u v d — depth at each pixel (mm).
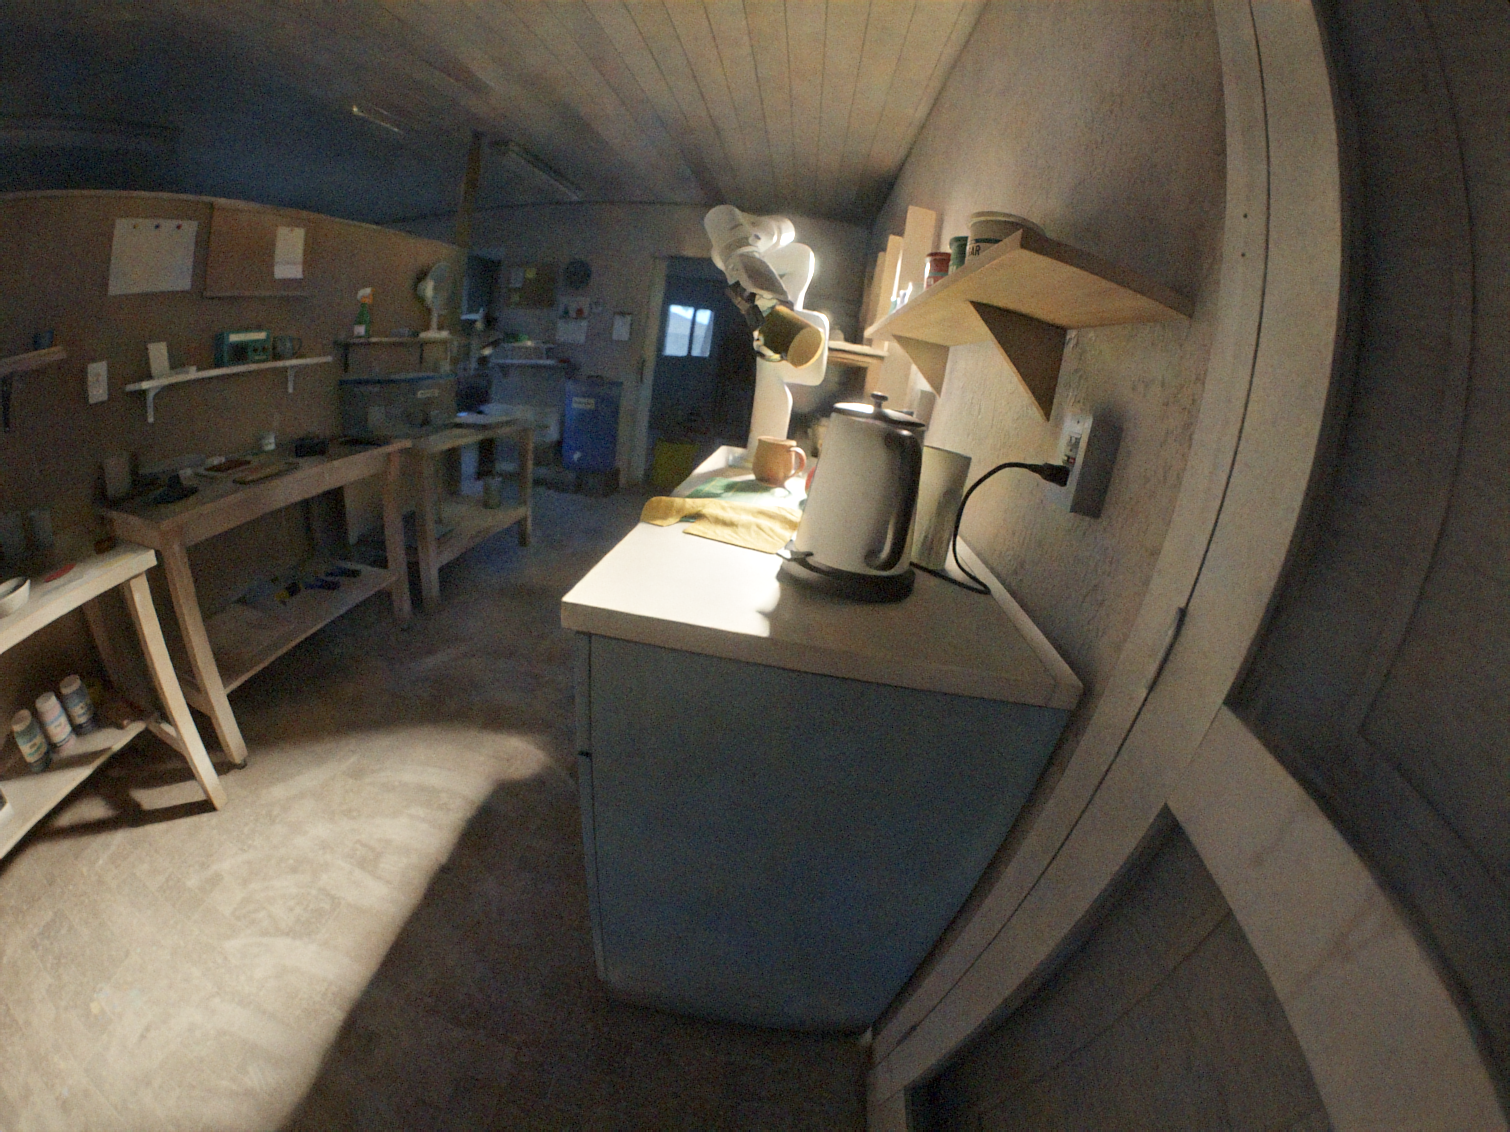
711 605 575
